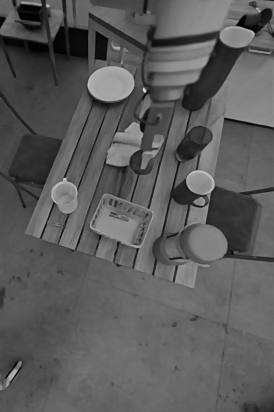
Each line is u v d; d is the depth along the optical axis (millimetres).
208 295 1085
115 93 590
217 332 1033
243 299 1068
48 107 1528
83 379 1015
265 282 1084
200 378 983
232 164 1292
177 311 1074
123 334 1060
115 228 486
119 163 521
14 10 1388
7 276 1188
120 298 1111
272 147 1307
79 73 1604
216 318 1052
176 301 1088
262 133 1340
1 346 1084
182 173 518
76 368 1031
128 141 533
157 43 218
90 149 557
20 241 1243
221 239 304
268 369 975
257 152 1304
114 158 531
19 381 1032
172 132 554
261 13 907
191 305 1077
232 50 407
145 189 512
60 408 988
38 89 1586
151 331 1055
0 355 1072
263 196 1219
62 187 469
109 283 1137
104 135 567
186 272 449
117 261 466
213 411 944
